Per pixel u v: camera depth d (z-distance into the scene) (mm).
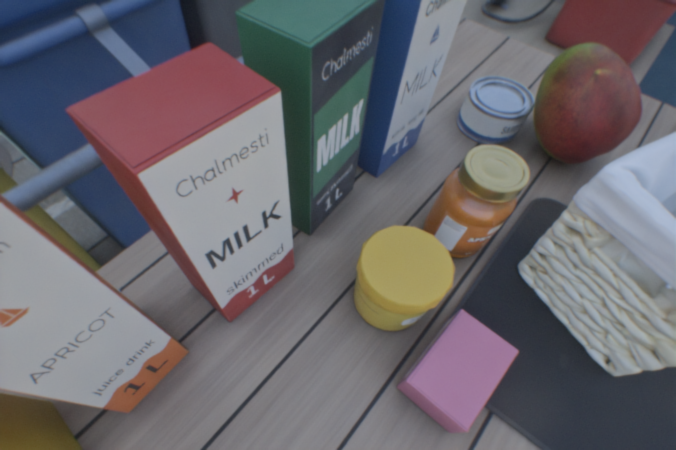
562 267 311
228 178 195
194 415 290
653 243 227
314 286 351
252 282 307
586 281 295
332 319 336
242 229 239
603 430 296
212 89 177
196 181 178
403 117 367
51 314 167
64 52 579
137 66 560
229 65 187
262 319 332
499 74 537
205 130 163
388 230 296
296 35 203
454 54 557
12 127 597
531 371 317
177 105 170
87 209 830
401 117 363
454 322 298
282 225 279
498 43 578
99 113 165
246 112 173
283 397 300
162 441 280
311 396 301
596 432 294
